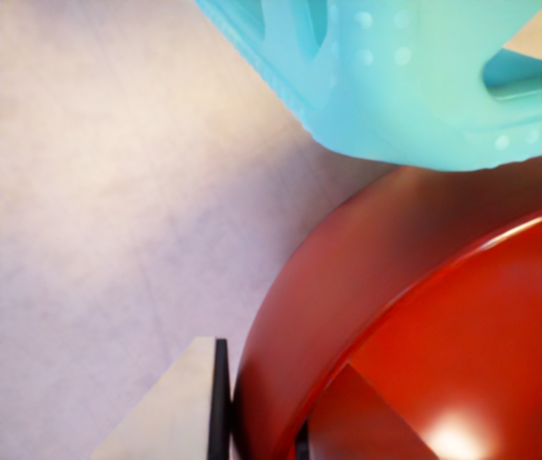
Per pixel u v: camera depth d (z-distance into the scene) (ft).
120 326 0.640
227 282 0.650
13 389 0.639
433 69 0.270
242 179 0.609
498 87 0.299
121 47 0.535
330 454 0.432
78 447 0.687
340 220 0.504
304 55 0.313
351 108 0.282
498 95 0.293
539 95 0.291
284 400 0.451
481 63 0.274
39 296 0.606
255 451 0.473
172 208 0.603
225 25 0.415
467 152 0.289
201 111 0.573
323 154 0.619
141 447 0.442
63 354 0.637
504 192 0.441
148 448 0.441
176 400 0.477
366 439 0.441
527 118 0.290
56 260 0.596
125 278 0.621
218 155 0.593
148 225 0.604
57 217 0.580
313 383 0.434
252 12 0.399
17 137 0.544
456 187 0.460
